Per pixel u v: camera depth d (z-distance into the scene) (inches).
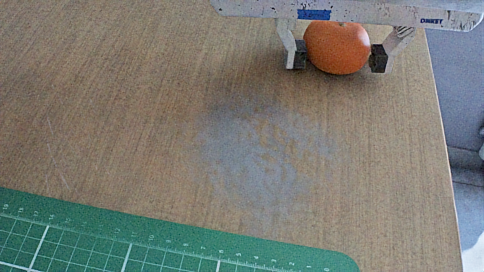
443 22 15.32
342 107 16.19
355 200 13.82
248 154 14.51
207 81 16.39
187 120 15.19
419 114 16.34
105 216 12.61
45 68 16.14
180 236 12.46
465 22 15.32
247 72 16.86
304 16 15.16
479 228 57.05
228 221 13.02
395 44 16.26
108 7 18.62
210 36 17.95
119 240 12.21
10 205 12.51
